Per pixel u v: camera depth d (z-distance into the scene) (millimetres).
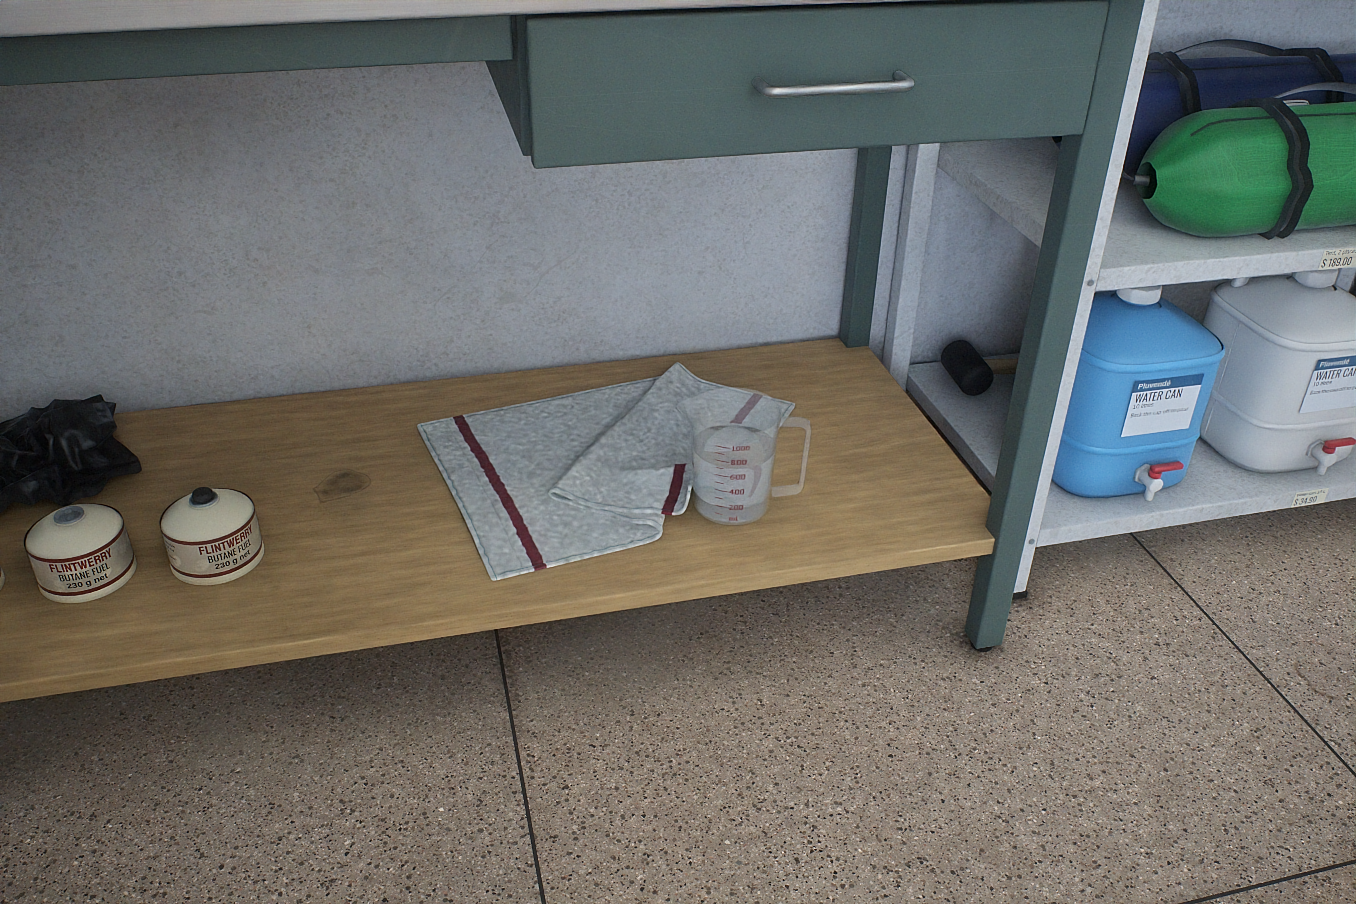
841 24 1057
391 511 1509
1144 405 1607
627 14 1008
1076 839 1330
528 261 1770
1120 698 1523
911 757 1430
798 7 1046
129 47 936
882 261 1928
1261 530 1843
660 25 1017
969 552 1489
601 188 1737
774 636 1611
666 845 1312
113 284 1629
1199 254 1462
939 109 1127
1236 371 1735
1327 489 1740
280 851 1292
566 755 1421
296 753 1413
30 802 1339
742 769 1409
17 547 1427
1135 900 1262
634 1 989
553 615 1370
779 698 1511
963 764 1422
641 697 1507
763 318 1929
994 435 1840
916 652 1589
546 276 1791
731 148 1095
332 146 1605
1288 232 1499
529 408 1727
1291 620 1660
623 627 1619
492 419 1698
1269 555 1788
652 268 1829
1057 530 1639
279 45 964
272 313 1712
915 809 1363
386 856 1291
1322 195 1475
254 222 1634
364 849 1298
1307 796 1389
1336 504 1908
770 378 1826
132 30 904
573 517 1499
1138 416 1615
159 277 1641
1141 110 1625
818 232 1869
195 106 1532
